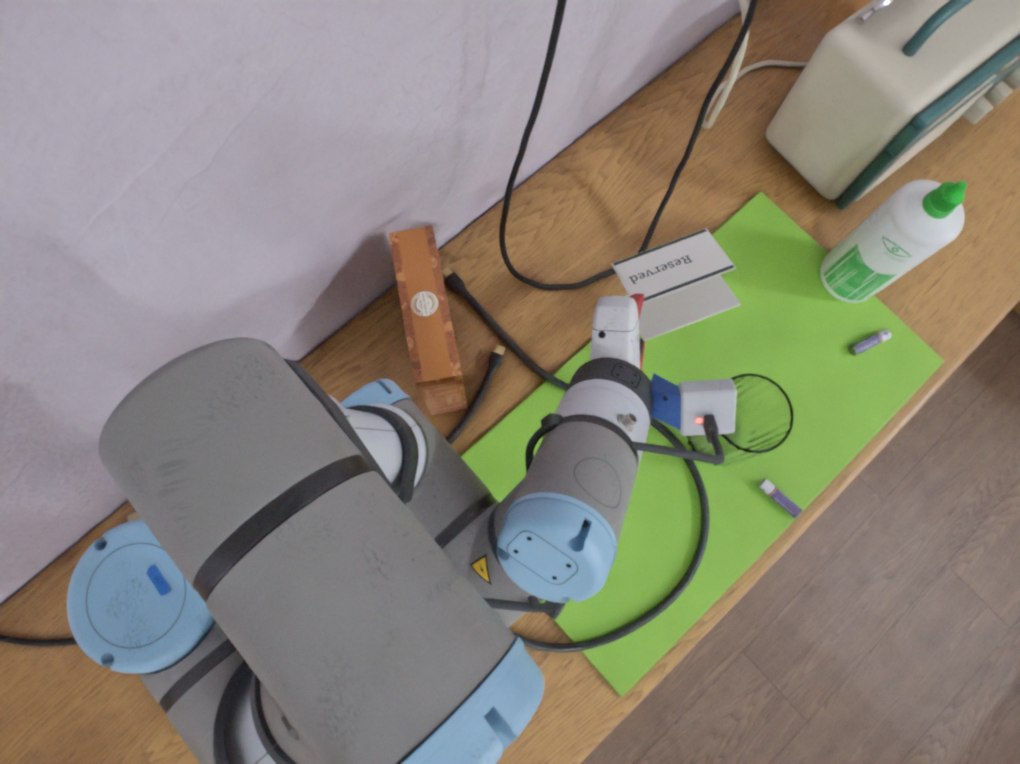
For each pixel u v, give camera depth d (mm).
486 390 645
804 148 675
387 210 561
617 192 711
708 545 611
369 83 422
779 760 1310
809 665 1358
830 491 629
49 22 257
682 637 594
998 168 725
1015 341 1550
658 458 631
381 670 203
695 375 653
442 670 206
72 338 405
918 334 672
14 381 396
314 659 205
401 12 393
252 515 215
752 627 1377
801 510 610
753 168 721
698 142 728
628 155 723
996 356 1539
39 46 261
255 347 250
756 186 715
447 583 228
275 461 223
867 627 1378
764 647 1366
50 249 342
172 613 388
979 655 1364
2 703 572
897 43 568
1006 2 583
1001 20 577
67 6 257
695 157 723
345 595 209
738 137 731
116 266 386
